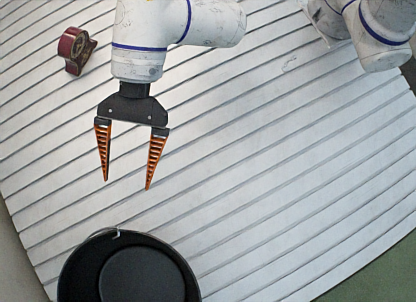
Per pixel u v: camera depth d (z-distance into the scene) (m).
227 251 1.047
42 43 1.144
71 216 1.053
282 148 1.100
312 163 1.094
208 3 0.682
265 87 1.130
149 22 0.619
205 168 1.086
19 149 1.086
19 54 1.137
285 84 1.134
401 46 0.846
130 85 0.675
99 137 0.748
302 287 1.038
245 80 1.133
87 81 1.123
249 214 1.066
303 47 1.158
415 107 1.135
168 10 0.630
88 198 1.064
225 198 1.072
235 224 1.060
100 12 1.165
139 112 0.704
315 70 1.144
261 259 1.045
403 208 1.076
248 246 1.051
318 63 1.149
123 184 1.073
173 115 1.110
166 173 1.081
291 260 1.046
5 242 1.075
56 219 1.050
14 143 1.086
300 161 1.095
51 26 1.158
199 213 1.064
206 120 1.109
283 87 1.132
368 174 1.092
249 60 1.144
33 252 1.031
